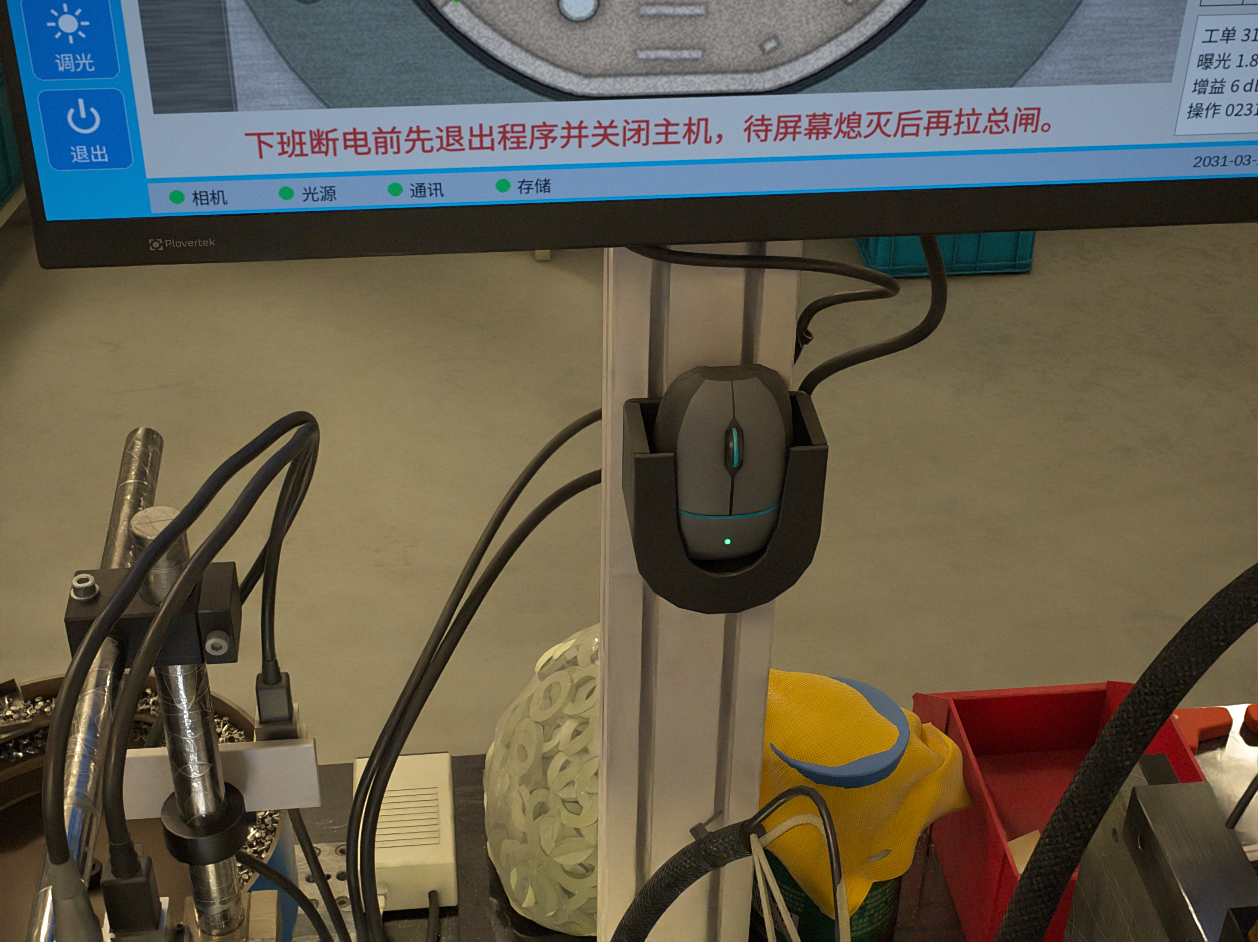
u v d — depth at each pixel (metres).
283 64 0.645
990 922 1.190
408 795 1.292
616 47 0.655
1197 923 0.685
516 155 0.674
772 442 0.768
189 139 0.657
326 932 0.855
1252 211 0.722
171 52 0.638
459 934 1.254
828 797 1.156
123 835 0.500
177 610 0.517
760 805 1.178
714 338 0.790
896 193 0.701
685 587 0.806
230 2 0.630
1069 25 0.669
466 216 0.687
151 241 0.678
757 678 0.904
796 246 0.769
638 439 0.775
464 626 0.800
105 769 0.494
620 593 0.864
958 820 1.260
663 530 0.787
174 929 0.535
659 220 0.696
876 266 3.634
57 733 0.481
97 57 0.636
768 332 0.791
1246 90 0.692
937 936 1.259
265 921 0.785
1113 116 0.692
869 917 1.223
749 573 0.806
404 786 1.299
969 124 0.687
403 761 1.321
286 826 1.020
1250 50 0.682
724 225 0.701
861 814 1.169
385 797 1.291
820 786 1.156
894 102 0.679
